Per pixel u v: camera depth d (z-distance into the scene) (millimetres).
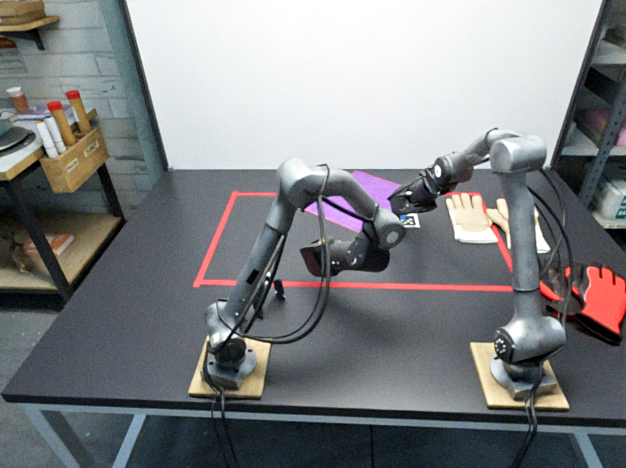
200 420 1674
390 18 1345
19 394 895
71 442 1058
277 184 740
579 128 1897
